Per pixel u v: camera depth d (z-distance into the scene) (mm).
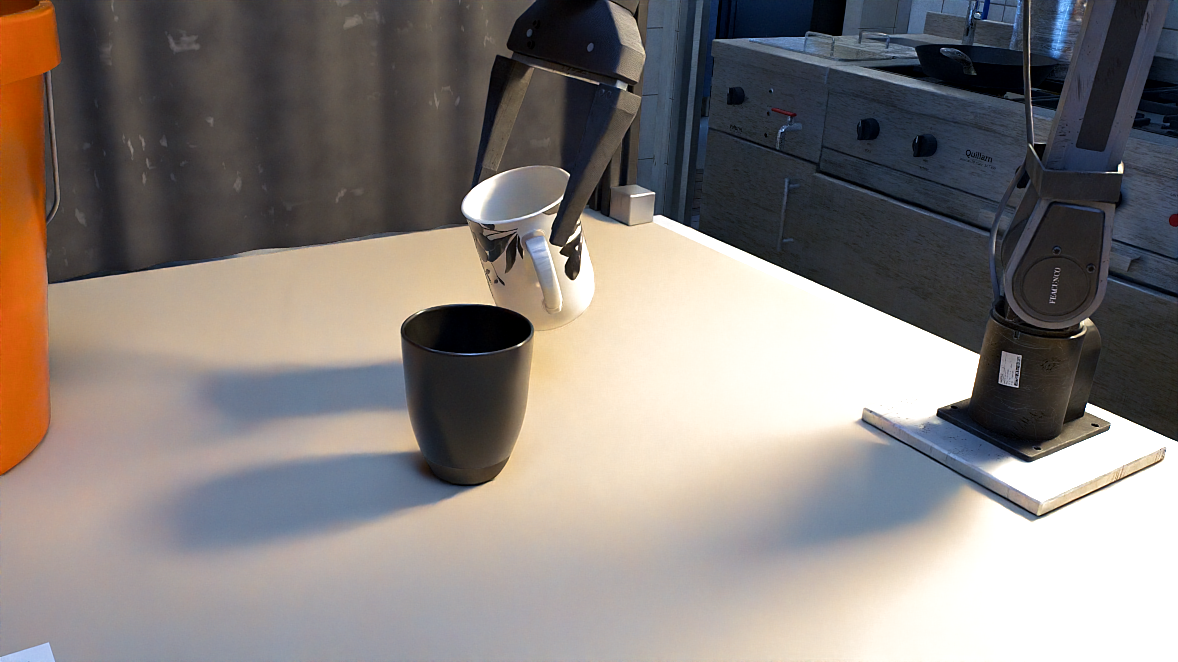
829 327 944
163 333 856
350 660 510
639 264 1076
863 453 730
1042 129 1784
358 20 1030
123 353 817
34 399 656
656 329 918
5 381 621
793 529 637
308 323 890
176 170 982
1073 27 2134
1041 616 570
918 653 536
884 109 2092
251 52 985
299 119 1025
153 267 1457
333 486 655
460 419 626
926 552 621
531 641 530
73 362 797
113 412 728
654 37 3930
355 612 543
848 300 1019
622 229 1185
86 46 900
